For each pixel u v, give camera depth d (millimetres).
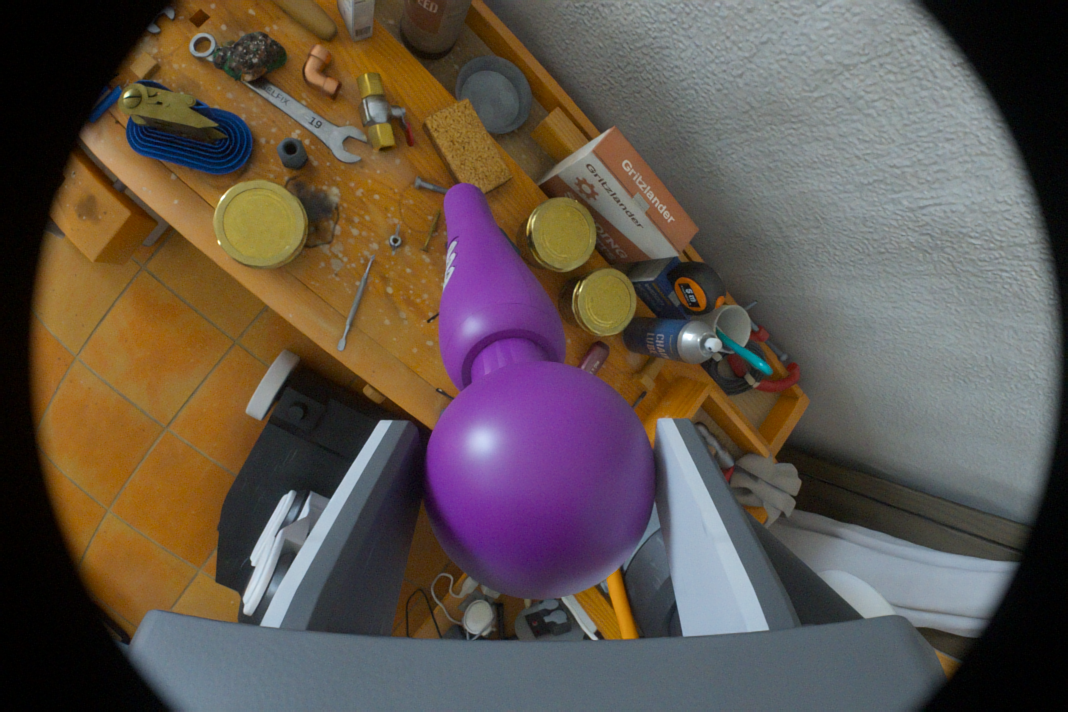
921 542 812
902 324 560
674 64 483
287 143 447
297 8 441
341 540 71
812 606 157
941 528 780
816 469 1024
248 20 445
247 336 1218
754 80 431
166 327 1134
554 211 525
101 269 1048
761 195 562
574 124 623
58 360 1021
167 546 1186
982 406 560
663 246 533
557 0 510
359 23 457
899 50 310
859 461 986
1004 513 698
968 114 307
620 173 485
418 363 570
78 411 1058
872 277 539
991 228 368
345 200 515
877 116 373
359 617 70
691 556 82
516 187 590
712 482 85
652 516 248
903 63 317
